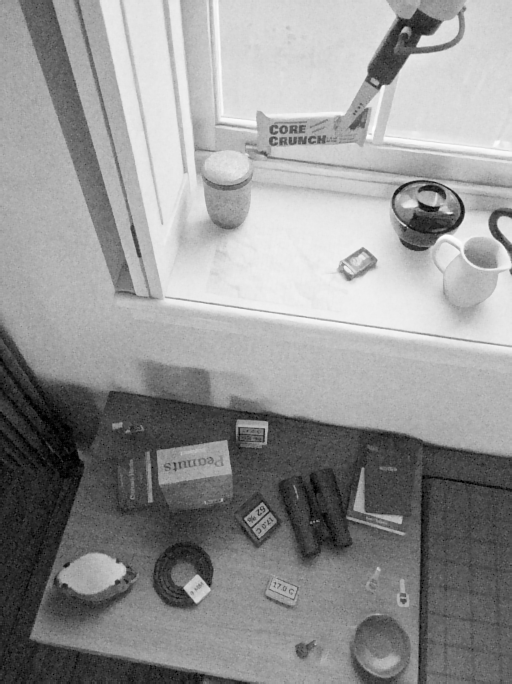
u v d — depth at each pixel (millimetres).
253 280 987
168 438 1284
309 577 1140
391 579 1140
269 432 1295
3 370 1143
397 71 663
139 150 720
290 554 1162
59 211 830
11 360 1167
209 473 1039
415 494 1227
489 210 1077
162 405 1325
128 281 983
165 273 940
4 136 724
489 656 1071
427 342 932
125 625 1092
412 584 1136
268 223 1054
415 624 1099
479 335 937
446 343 930
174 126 875
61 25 569
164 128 824
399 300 970
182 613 1104
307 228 1050
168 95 820
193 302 966
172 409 1320
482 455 1305
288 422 1308
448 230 951
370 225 1055
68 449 1582
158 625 1093
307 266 1004
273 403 1261
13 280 1007
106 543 1168
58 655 1522
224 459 1053
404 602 1117
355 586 1132
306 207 1076
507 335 938
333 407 1230
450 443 1289
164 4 753
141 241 838
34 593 1598
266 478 1241
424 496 1236
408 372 1055
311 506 1211
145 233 821
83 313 1064
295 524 1156
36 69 633
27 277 991
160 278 913
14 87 658
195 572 1142
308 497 1221
